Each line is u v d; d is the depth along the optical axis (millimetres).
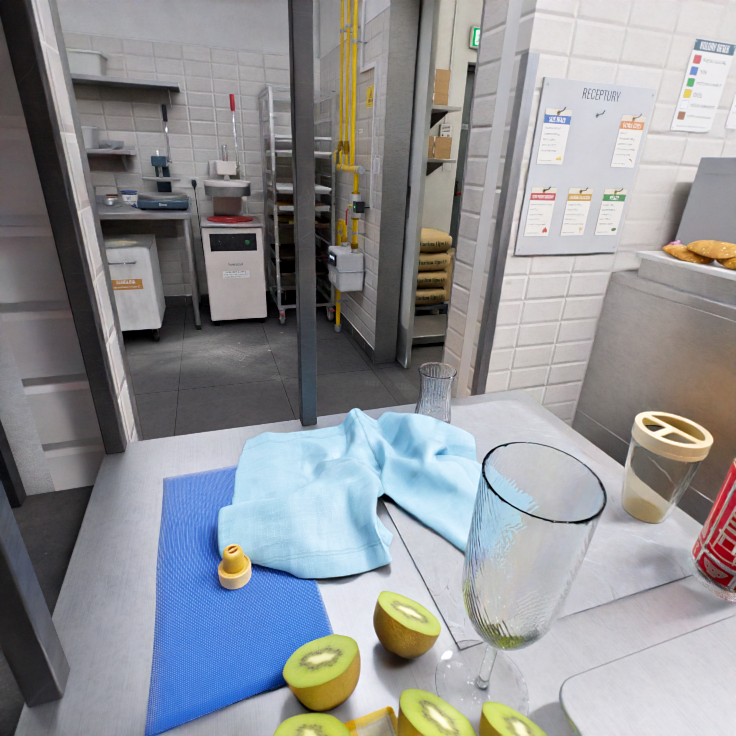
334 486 504
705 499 1574
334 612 421
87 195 696
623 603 442
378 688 362
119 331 814
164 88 3315
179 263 3967
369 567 465
